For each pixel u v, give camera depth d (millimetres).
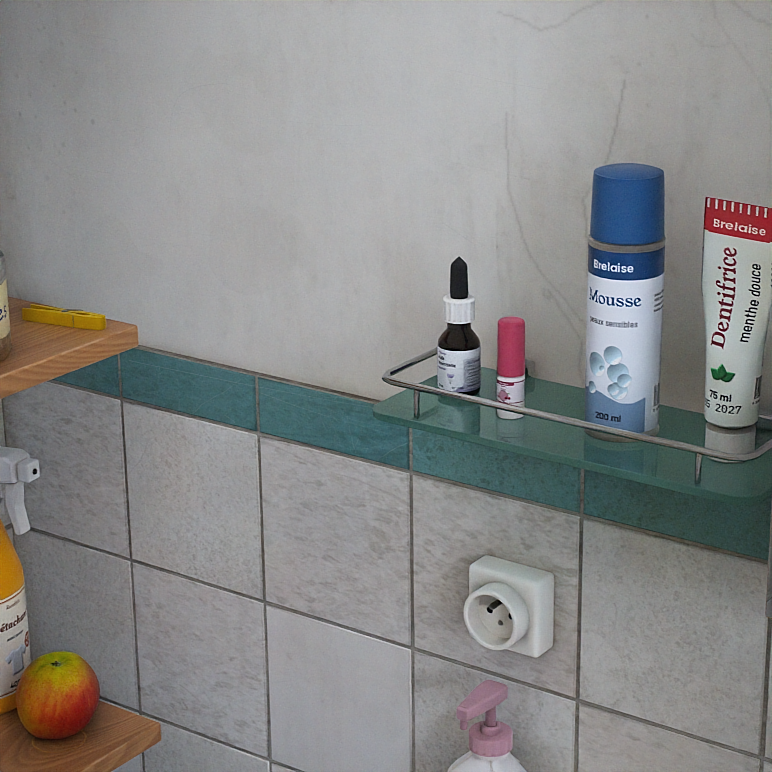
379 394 1494
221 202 1534
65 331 1505
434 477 1477
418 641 1531
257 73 1476
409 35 1385
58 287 1671
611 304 1237
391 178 1430
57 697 1577
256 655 1643
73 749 1594
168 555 1672
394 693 1561
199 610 1669
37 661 1600
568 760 1475
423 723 1552
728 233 1197
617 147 1311
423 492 1485
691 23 1254
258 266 1530
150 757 1761
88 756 1583
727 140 1262
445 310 1338
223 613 1652
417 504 1492
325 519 1553
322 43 1432
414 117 1402
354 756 1608
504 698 1445
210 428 1600
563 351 1383
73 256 1649
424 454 1474
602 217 1225
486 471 1444
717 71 1253
